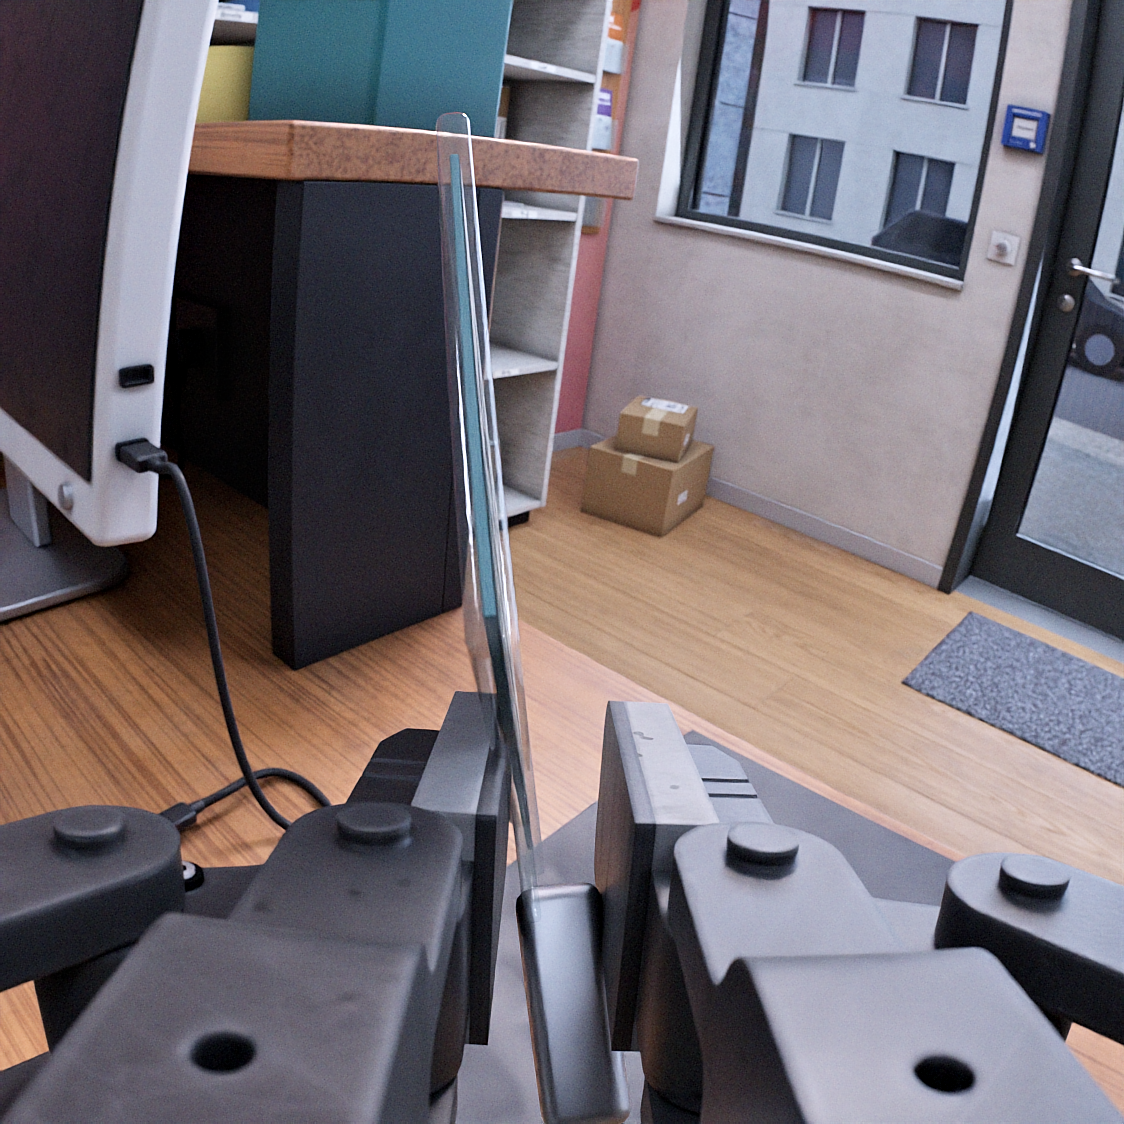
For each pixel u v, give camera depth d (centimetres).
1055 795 171.7
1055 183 205.7
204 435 76.7
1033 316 227.7
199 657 51.4
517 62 189.4
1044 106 201.3
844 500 277.1
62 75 35.3
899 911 6.0
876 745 183.0
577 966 8.4
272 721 47.0
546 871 39.4
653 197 290.7
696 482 284.3
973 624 242.7
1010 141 207.9
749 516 297.4
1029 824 162.1
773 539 281.5
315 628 51.7
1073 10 185.3
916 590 260.3
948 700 202.4
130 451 36.5
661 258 295.9
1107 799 171.6
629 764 7.9
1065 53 191.3
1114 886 5.3
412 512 54.4
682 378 304.3
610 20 258.7
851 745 182.1
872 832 44.3
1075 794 172.5
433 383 51.6
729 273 281.0
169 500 71.5
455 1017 5.8
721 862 5.7
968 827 160.1
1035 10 192.8
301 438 45.8
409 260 46.5
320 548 49.7
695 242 285.7
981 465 243.4
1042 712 201.9
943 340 241.8
